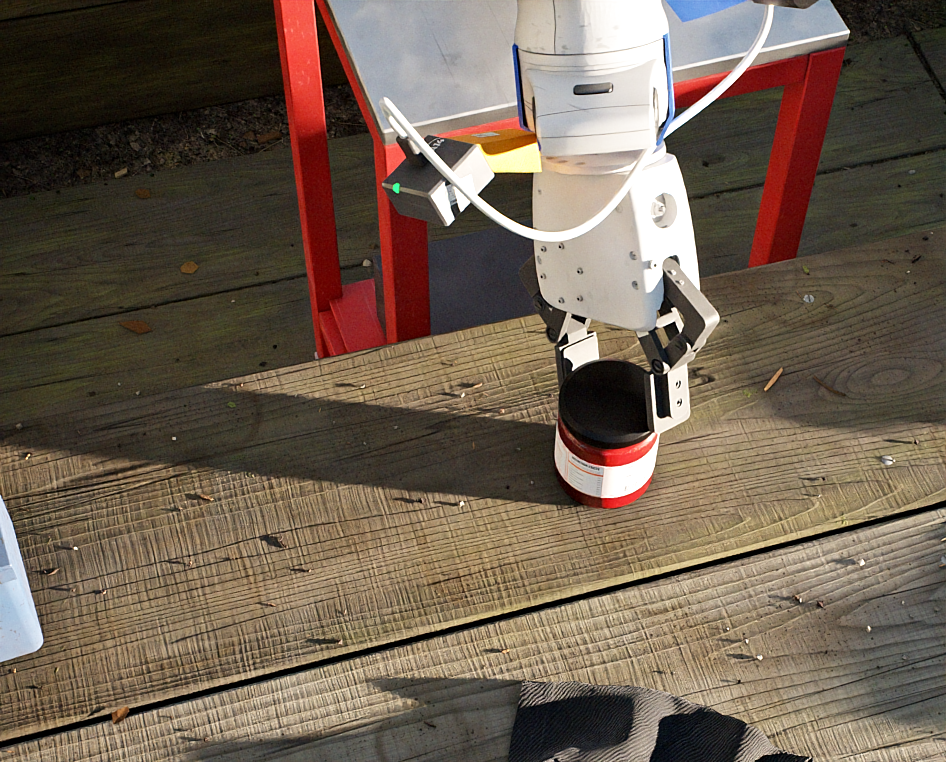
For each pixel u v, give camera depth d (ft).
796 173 4.816
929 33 8.423
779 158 4.812
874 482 3.737
